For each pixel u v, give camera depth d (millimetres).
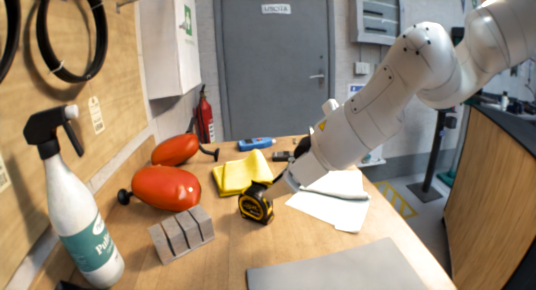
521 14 73
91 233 242
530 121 1335
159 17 670
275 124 1820
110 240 287
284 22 1519
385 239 335
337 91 1763
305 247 358
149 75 748
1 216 141
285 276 297
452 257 994
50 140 196
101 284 256
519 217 416
